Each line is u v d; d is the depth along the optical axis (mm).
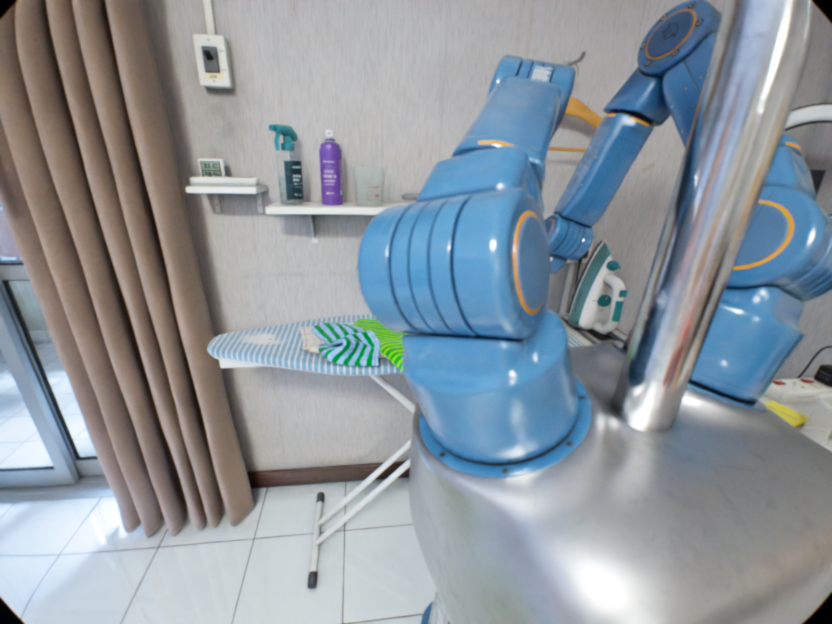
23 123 789
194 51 933
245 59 953
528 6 986
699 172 264
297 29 942
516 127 345
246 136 1022
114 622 1038
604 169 582
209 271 1152
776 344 359
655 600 224
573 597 234
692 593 226
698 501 271
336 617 1075
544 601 244
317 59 973
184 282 977
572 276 1305
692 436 332
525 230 241
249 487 1349
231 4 906
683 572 233
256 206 1096
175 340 1043
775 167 374
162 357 1080
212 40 897
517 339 273
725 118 246
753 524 260
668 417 330
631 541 246
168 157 889
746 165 248
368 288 272
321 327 1020
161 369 1070
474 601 315
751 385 371
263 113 1005
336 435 1459
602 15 1016
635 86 544
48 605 1061
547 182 1177
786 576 243
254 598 1116
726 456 311
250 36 936
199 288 1039
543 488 284
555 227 619
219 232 1111
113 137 810
